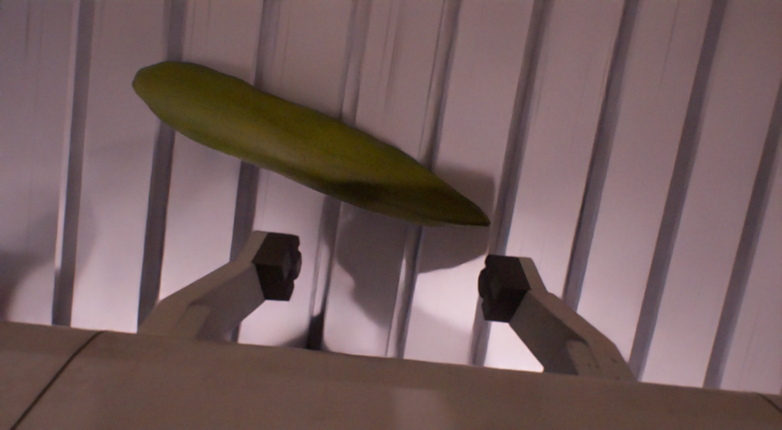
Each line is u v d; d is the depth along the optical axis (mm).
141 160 164
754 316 176
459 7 162
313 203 167
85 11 162
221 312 87
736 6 162
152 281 177
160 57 160
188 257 169
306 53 161
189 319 74
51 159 164
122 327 172
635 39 162
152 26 159
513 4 160
